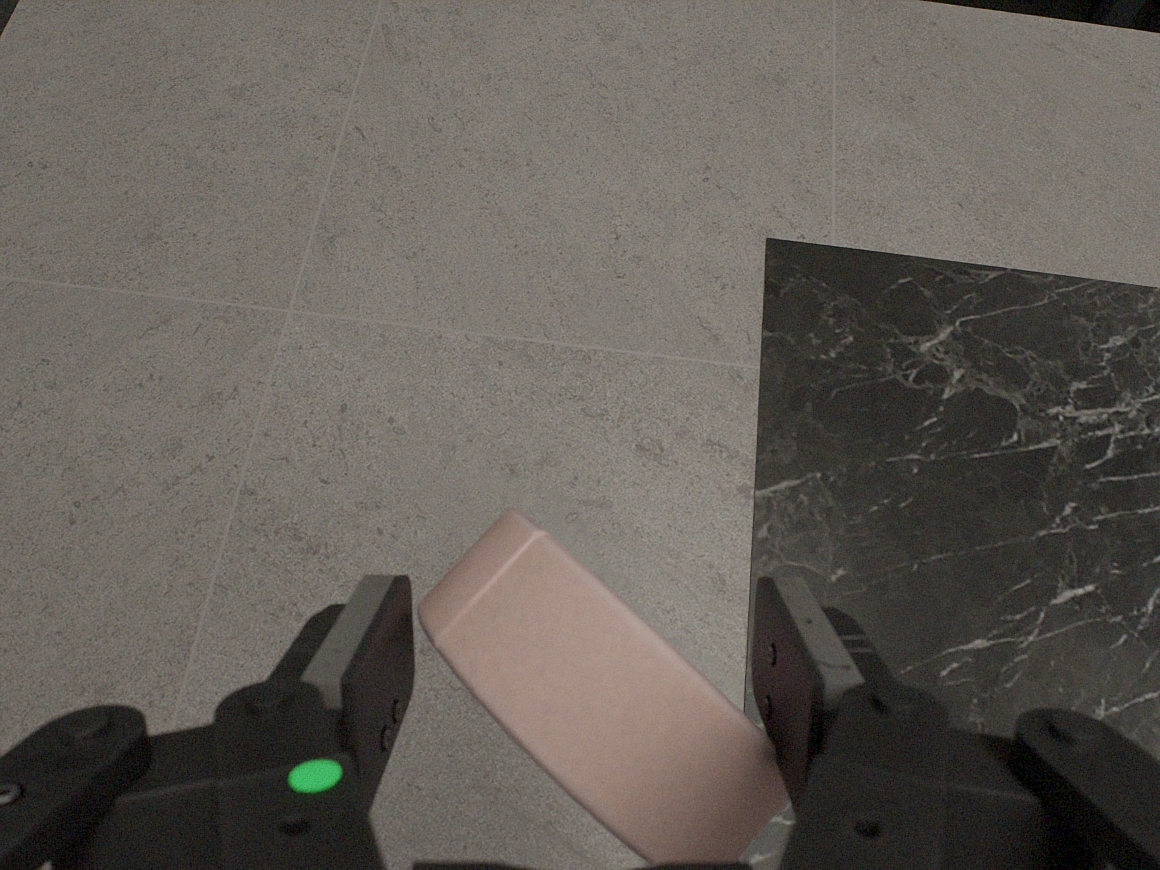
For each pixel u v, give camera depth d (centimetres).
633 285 45.2
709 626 38.6
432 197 46.8
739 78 50.9
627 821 12.1
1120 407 43.5
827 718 10.9
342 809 7.6
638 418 42.3
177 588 38.3
